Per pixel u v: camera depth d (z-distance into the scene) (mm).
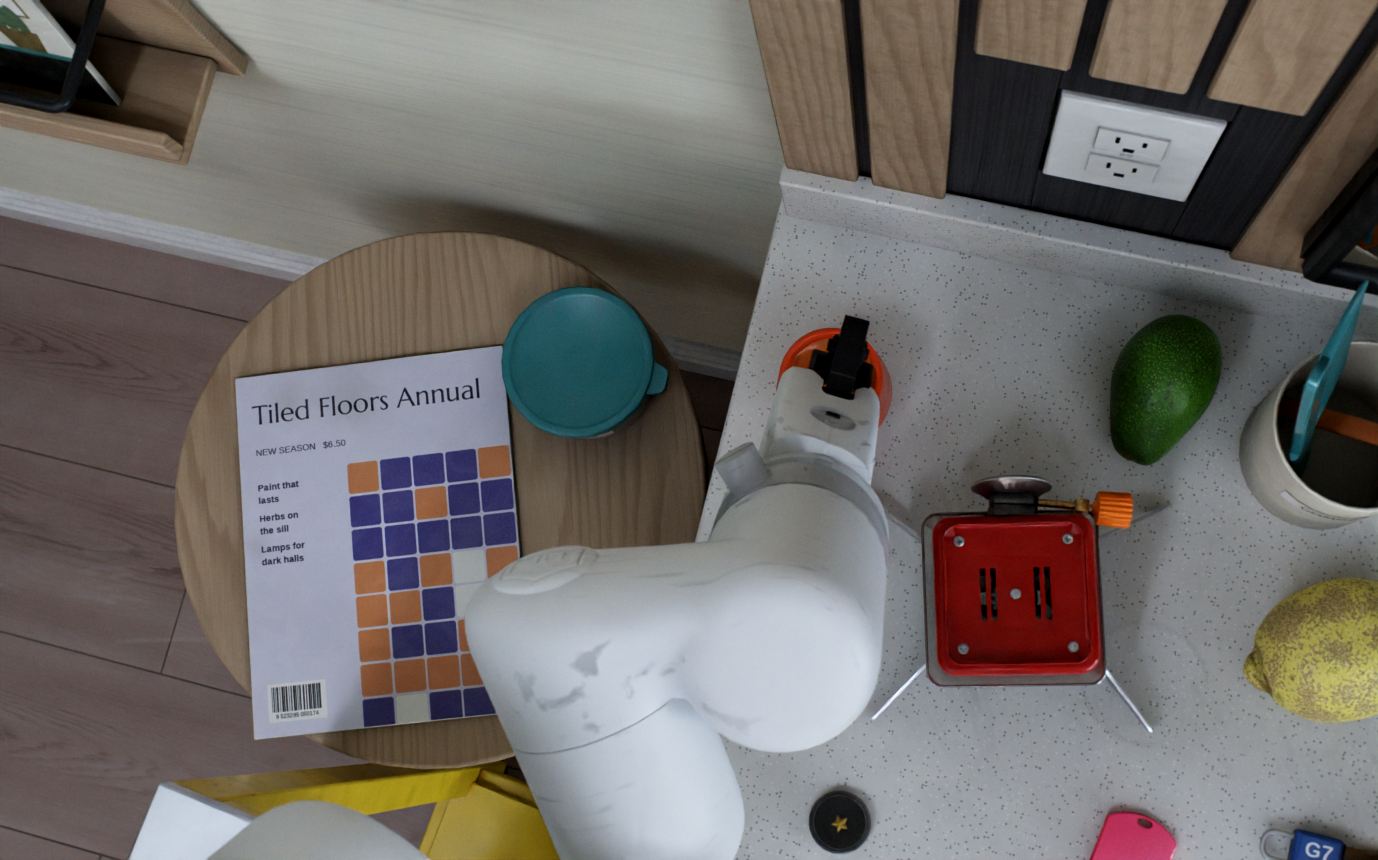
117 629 1910
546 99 1084
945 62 786
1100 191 929
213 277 1969
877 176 981
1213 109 778
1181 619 1006
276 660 1314
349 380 1346
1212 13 667
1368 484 1002
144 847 1031
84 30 981
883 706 1001
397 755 1296
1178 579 1010
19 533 1942
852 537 682
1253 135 797
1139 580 1012
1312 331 1026
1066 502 962
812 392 800
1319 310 988
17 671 1915
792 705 630
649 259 1458
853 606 628
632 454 1315
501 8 941
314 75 1160
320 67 1138
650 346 1263
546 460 1322
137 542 1925
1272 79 715
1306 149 783
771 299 1067
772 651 626
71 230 1989
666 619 632
